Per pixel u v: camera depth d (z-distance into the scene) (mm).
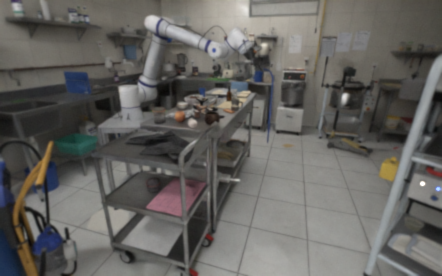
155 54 1886
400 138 3929
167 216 1249
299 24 4011
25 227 1214
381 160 3121
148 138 1396
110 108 3082
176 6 4545
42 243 1130
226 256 1640
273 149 3441
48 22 2387
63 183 2518
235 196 2319
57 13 2683
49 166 2480
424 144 1579
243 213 2077
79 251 1670
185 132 1559
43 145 2708
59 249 1198
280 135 4019
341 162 3054
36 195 2306
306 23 3974
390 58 3782
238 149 2658
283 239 1793
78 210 2096
